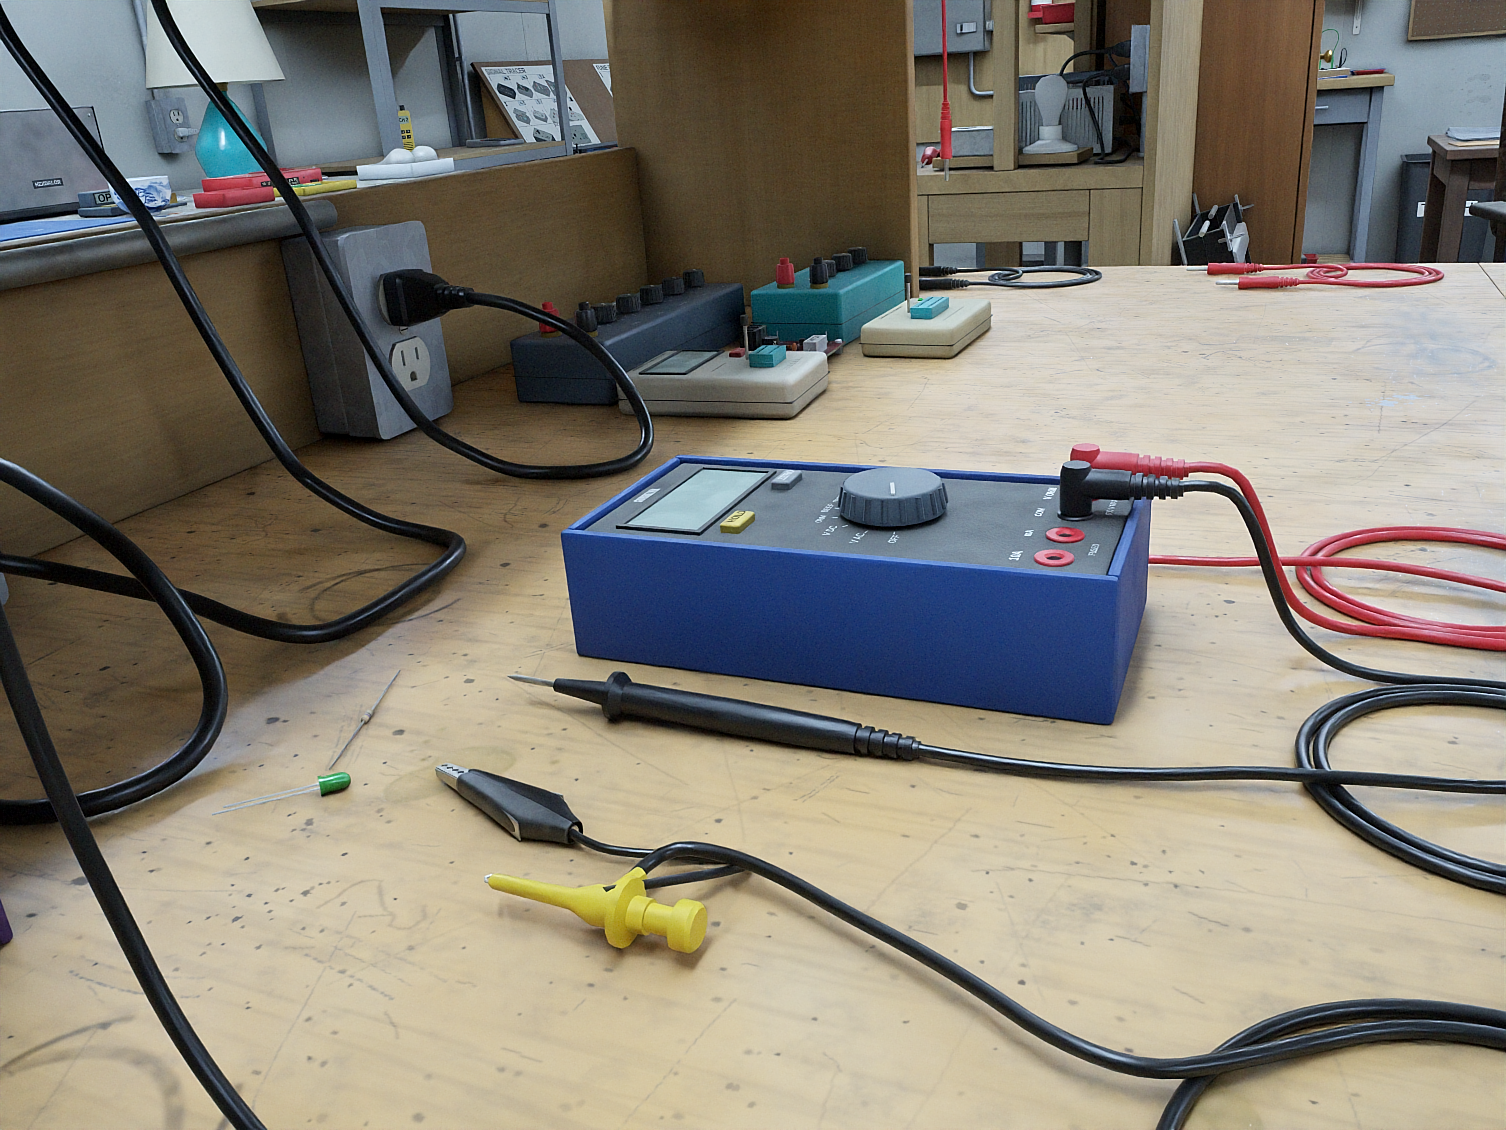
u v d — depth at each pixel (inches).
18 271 20.14
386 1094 9.20
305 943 10.95
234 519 22.76
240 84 114.05
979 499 15.73
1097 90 89.54
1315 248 204.65
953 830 11.87
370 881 11.76
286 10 117.79
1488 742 12.67
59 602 19.36
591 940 10.71
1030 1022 9.02
